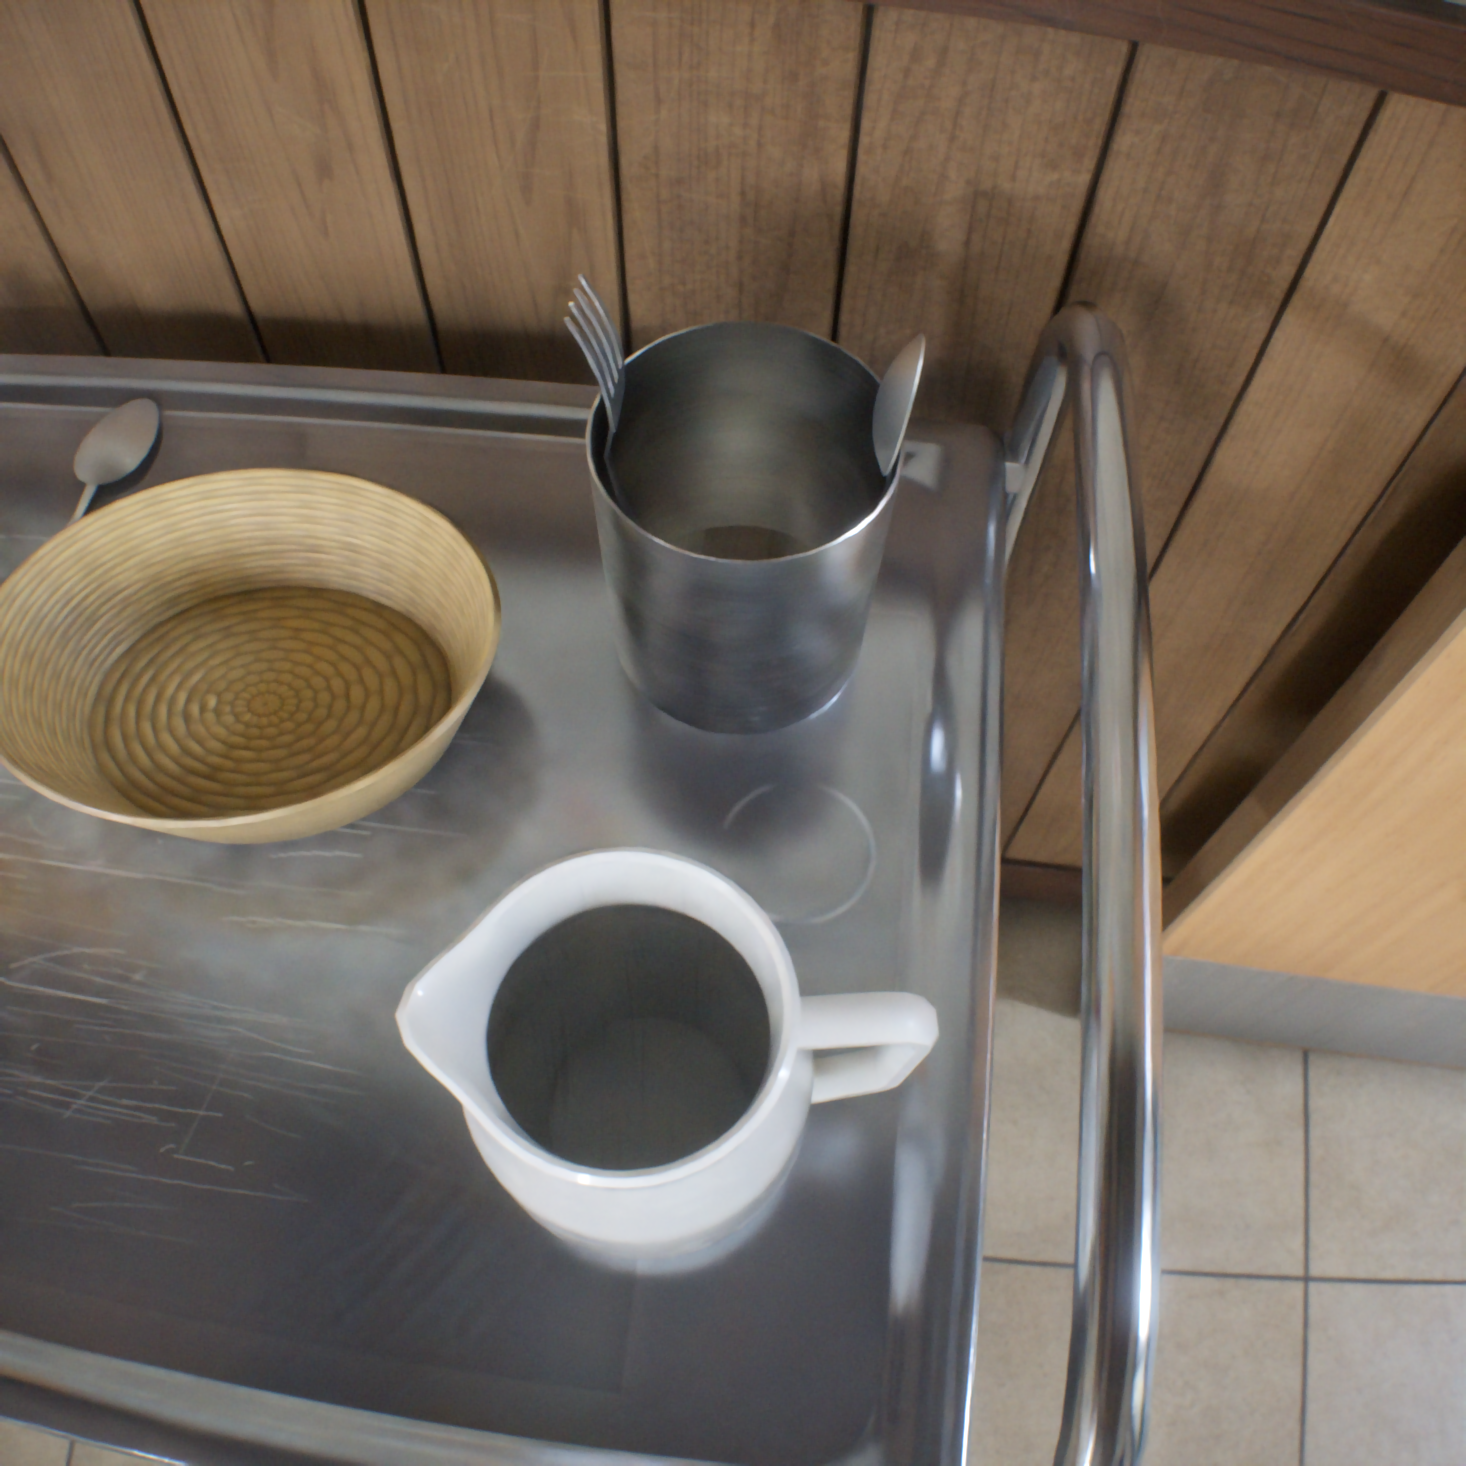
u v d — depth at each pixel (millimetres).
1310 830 855
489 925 363
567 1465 436
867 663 601
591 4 525
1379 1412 1134
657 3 522
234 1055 505
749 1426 447
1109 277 629
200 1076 500
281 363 764
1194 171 563
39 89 581
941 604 616
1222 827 957
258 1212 476
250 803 553
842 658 558
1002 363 696
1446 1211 1230
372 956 528
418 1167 488
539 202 632
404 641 593
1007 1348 1170
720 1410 449
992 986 523
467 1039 364
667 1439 444
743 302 681
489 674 592
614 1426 445
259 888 540
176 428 657
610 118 583
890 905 546
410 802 561
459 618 565
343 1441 432
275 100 584
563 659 597
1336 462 724
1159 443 736
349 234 662
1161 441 734
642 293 683
